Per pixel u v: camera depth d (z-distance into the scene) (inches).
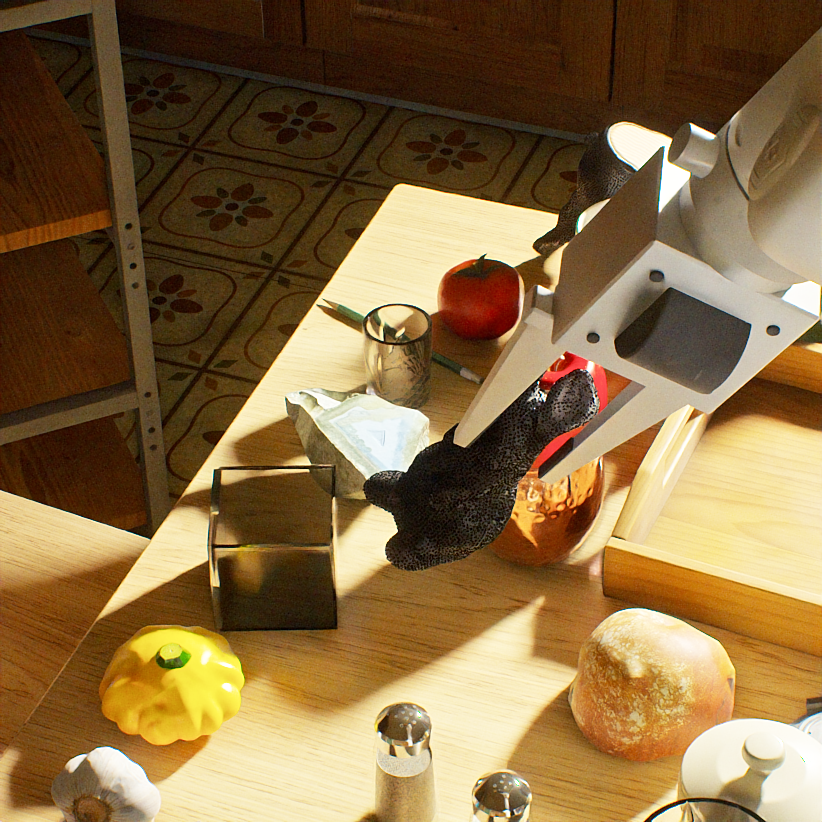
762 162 34.94
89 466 106.37
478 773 56.06
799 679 58.34
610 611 60.25
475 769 56.16
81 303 103.33
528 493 59.25
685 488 63.36
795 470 63.88
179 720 55.98
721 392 42.31
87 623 76.68
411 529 48.10
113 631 59.92
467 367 68.11
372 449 62.66
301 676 58.60
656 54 123.08
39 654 75.62
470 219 73.91
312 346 68.97
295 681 58.47
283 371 68.07
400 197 74.90
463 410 66.60
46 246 106.68
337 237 124.39
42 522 80.51
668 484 62.71
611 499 63.59
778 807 51.29
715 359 40.52
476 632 59.72
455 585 61.06
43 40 140.32
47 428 97.68
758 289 39.86
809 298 40.54
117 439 107.81
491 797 51.08
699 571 58.83
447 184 128.12
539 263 72.04
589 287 41.17
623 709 55.41
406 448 62.78
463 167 129.39
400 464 62.27
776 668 58.63
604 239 41.42
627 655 55.78
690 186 39.48
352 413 63.73
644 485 60.54
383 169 129.33
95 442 107.67
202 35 136.28
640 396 44.18
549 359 43.65
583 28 123.70
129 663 56.69
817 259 34.41
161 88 136.06
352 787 55.77
